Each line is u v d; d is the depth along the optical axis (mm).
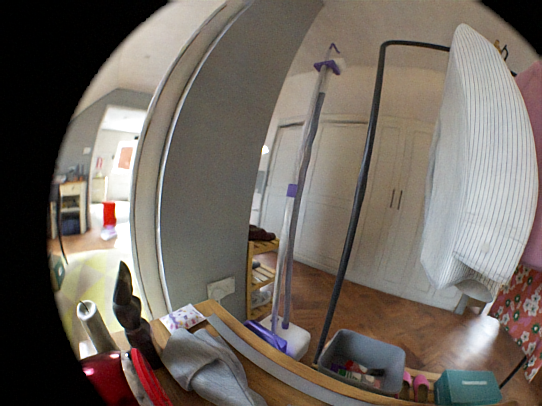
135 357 57
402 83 1129
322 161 1931
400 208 1603
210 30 206
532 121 135
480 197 156
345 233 1892
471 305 1386
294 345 651
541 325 142
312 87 1541
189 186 414
